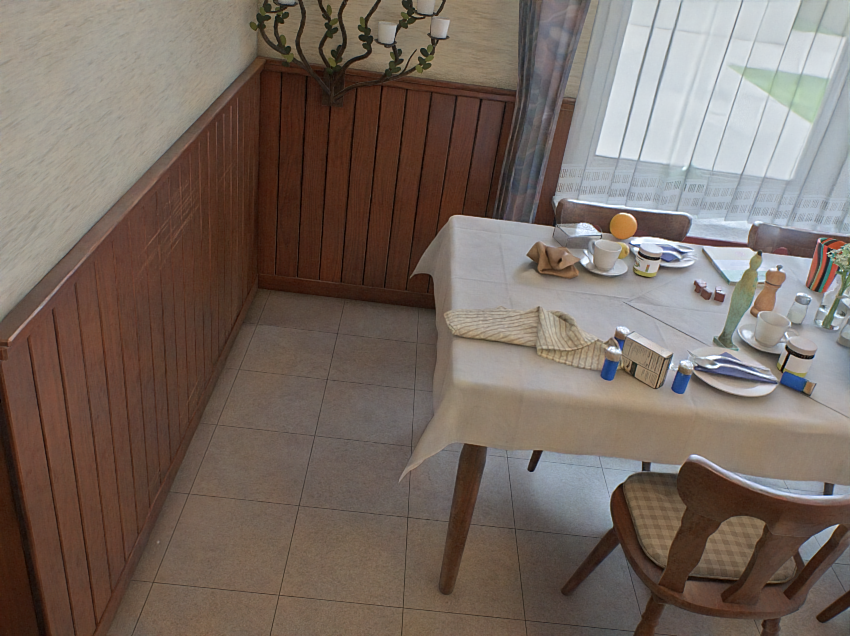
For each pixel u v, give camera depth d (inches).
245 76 103.98
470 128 118.95
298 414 105.82
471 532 90.99
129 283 68.65
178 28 76.10
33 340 51.32
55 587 60.08
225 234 104.64
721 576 65.21
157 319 78.41
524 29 105.00
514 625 80.45
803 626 85.14
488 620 80.58
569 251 91.69
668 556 61.98
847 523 57.13
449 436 66.66
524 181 115.95
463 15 111.27
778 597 64.66
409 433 105.30
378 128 119.58
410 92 116.34
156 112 72.55
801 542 58.03
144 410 77.64
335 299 134.20
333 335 124.16
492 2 110.29
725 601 63.28
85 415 61.98
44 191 51.80
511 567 87.16
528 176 116.18
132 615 75.82
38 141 50.13
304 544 86.26
